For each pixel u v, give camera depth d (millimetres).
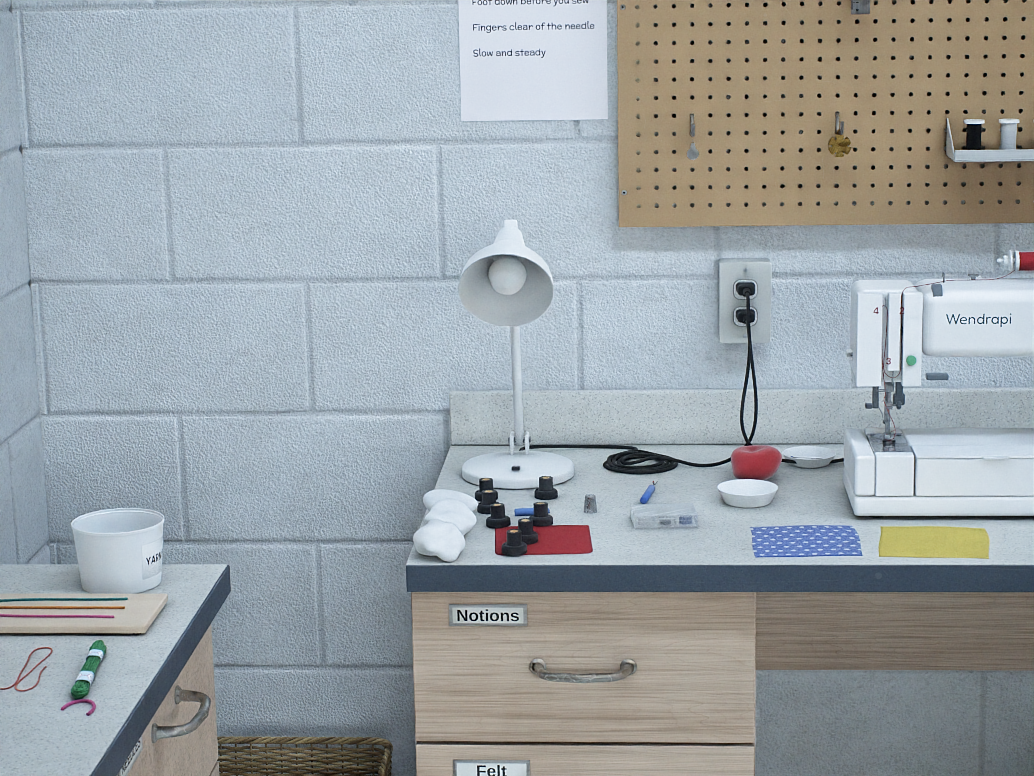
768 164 2963
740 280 2992
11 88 3010
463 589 2510
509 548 2530
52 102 3039
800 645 3075
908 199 2962
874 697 3159
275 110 3021
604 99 2987
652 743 2574
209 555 3175
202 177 3049
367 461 3127
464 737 2578
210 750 2463
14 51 3025
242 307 3088
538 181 3020
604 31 2967
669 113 2956
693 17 2925
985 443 2685
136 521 2425
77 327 3110
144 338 3107
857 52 2922
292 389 3110
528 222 3034
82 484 3162
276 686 3214
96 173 3057
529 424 3060
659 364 3068
